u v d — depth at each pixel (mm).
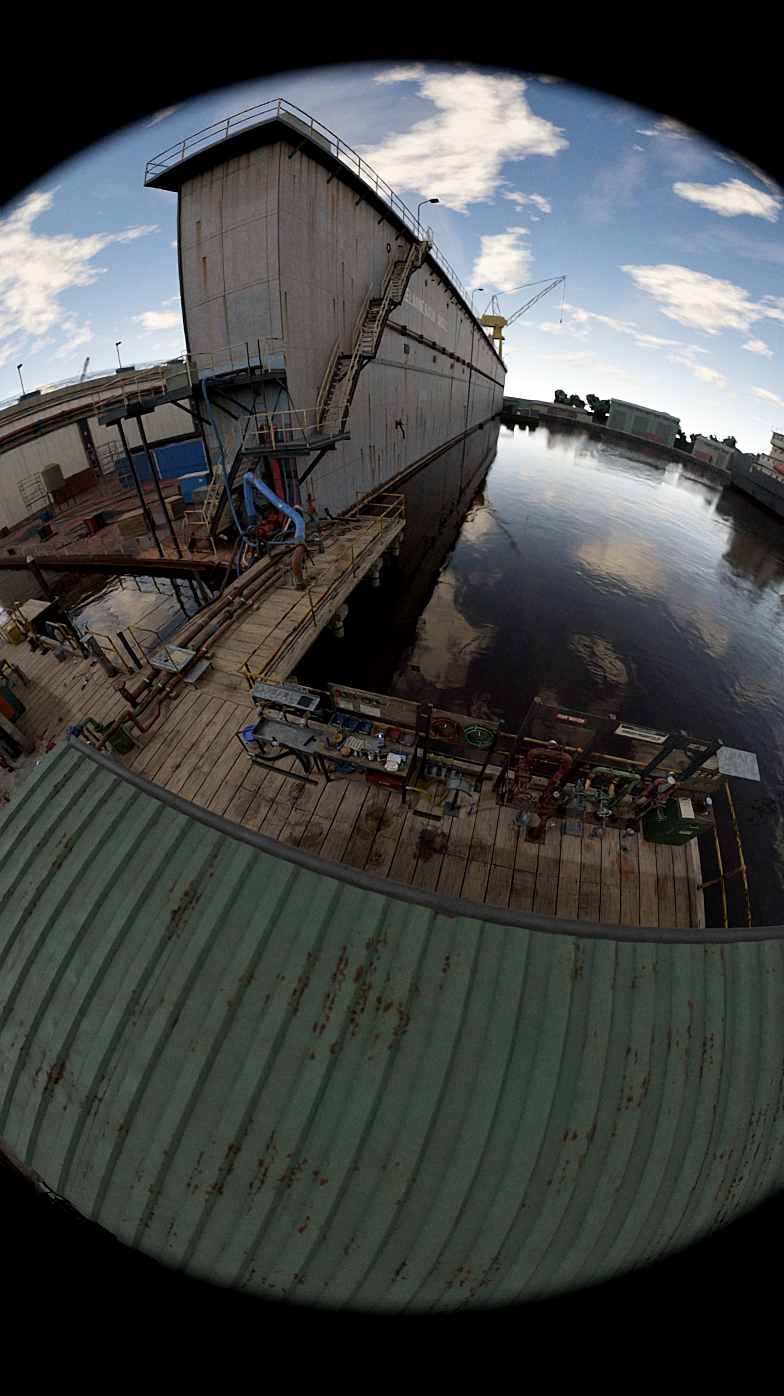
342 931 1497
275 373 7522
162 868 1602
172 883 1558
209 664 6304
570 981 1268
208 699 5925
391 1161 652
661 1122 600
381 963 1389
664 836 3896
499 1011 1194
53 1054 618
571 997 1219
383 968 1371
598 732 3516
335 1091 913
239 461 8954
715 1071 709
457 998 1246
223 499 10085
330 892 1616
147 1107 637
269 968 1320
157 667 5986
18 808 1640
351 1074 982
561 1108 809
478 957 1414
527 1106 839
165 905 1435
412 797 4661
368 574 10420
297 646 6744
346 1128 764
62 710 5573
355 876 1777
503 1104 864
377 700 4166
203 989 1183
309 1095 870
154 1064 826
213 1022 1054
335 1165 610
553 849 4214
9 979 801
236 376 7402
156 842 1720
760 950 1159
